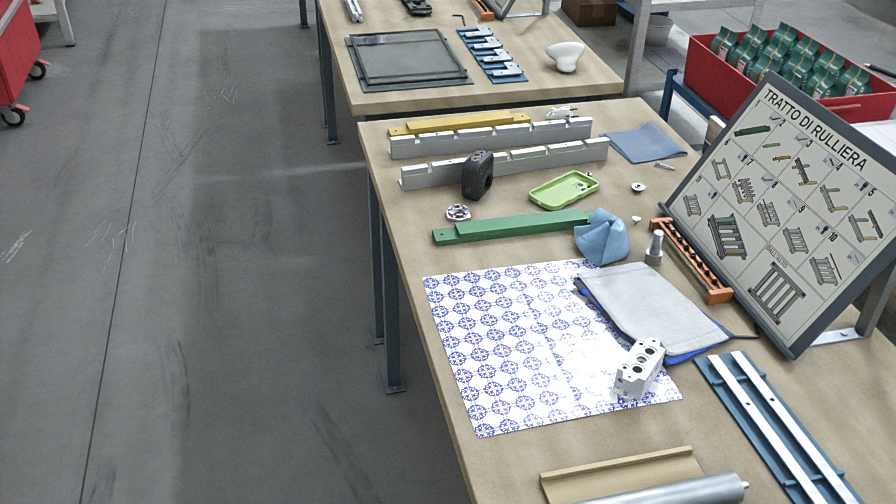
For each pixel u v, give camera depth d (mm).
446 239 1473
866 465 1070
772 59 2119
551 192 1630
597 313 1321
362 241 2953
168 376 2358
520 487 1030
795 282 1264
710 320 1291
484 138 1770
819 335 1206
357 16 2445
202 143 3564
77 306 2615
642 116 1946
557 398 1159
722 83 2222
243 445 2148
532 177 1691
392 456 2126
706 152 1527
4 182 3255
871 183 1203
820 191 1277
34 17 4356
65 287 2696
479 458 1068
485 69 2154
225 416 2232
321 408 2264
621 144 1811
